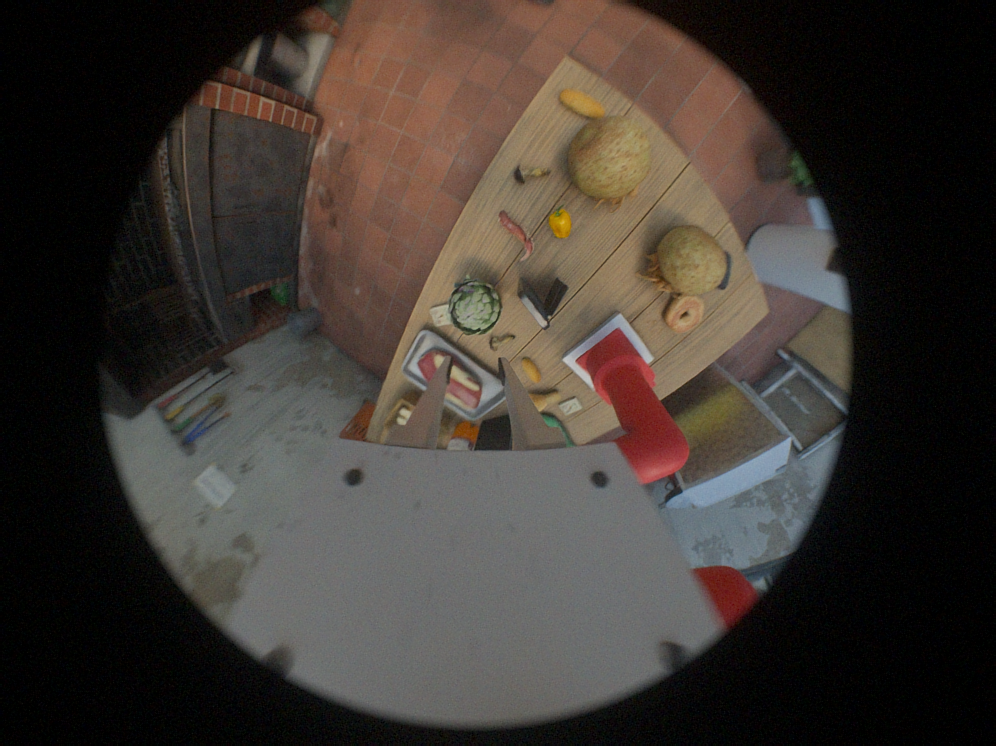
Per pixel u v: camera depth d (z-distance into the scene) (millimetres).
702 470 480
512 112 620
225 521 518
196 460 577
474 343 500
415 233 1070
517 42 399
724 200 506
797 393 528
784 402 603
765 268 472
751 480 383
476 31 386
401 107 671
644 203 247
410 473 55
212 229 577
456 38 418
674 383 404
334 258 1288
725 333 297
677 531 863
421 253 1130
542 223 321
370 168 891
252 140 484
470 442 611
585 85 167
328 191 1005
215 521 479
